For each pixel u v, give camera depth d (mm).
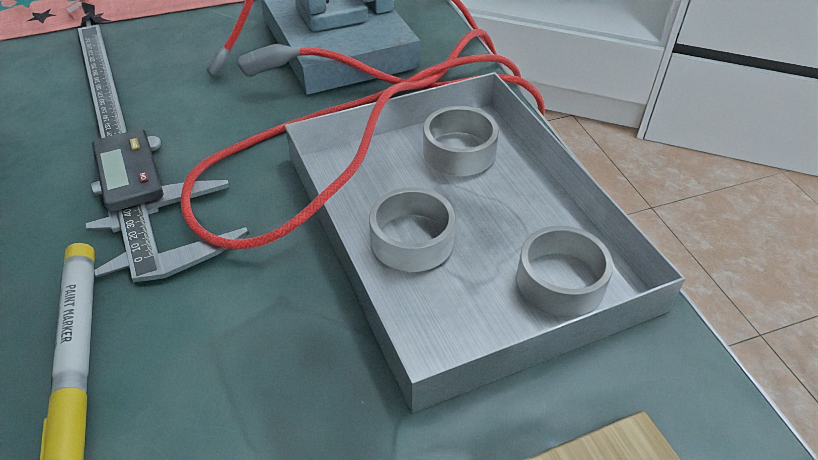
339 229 387
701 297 1438
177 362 327
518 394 316
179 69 503
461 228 388
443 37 537
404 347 331
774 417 308
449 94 449
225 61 481
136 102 474
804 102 1581
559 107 1870
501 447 298
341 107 463
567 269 367
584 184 388
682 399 314
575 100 1836
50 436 285
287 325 343
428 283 359
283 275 365
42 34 537
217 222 393
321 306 351
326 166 425
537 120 417
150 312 348
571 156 393
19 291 357
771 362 1327
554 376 323
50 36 535
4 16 553
